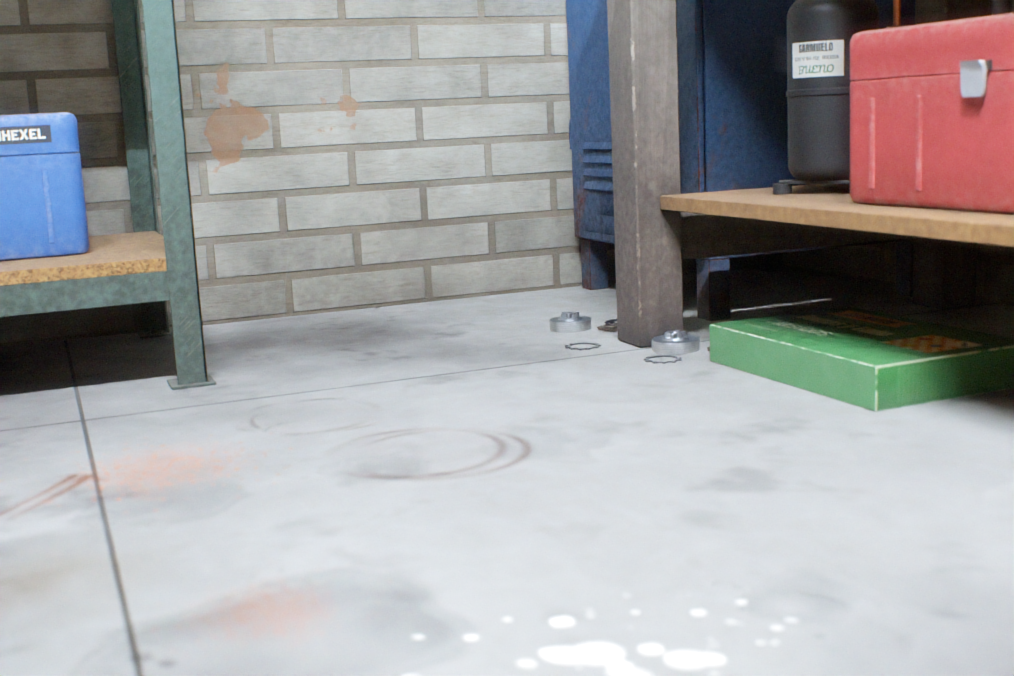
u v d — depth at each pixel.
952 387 1.347
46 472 1.223
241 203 2.118
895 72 1.310
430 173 2.243
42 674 0.756
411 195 2.235
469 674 0.732
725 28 1.857
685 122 1.901
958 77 1.226
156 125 1.545
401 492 1.104
